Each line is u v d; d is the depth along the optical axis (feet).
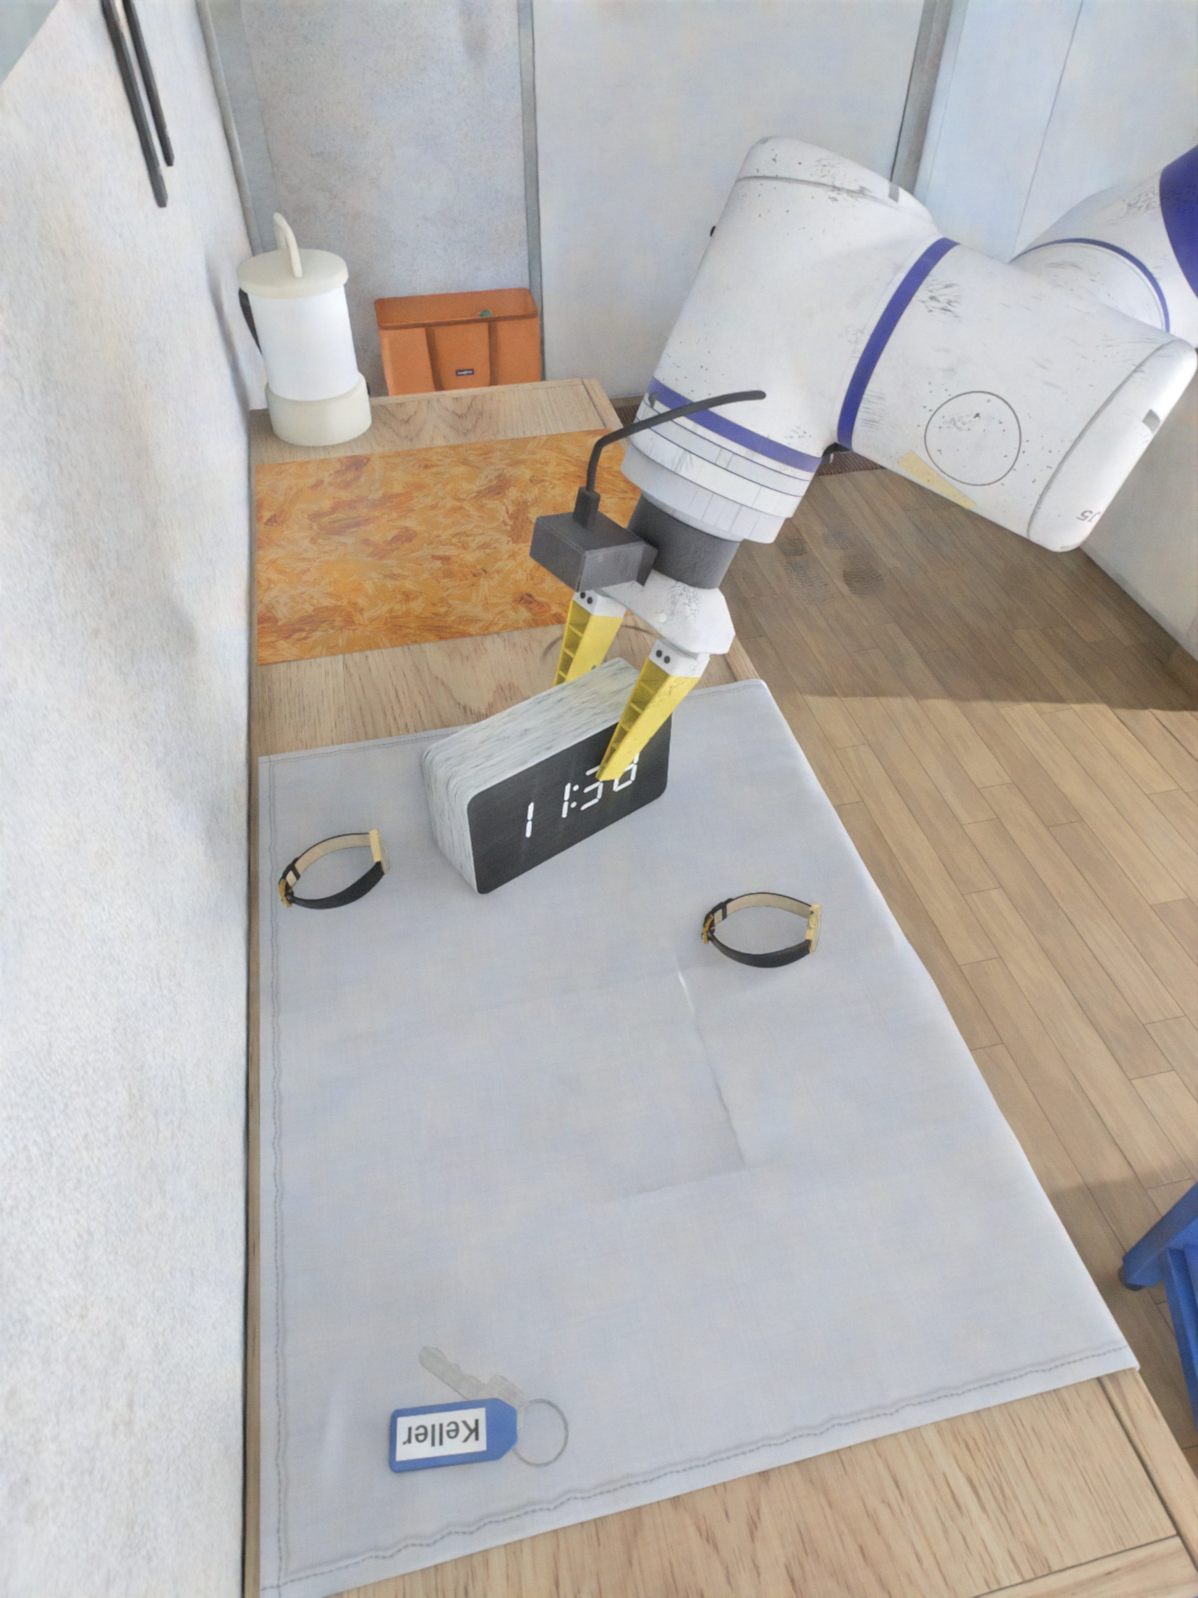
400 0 7.153
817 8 7.721
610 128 7.951
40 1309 0.868
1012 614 7.143
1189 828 5.737
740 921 2.004
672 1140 1.692
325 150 7.660
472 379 8.365
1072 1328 1.490
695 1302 1.517
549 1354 1.468
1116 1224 4.206
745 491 1.693
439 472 3.239
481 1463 1.376
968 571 7.514
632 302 8.915
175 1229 1.261
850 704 6.471
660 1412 1.418
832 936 1.982
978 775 6.027
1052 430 1.443
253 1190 1.636
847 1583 1.292
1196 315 1.655
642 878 2.080
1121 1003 4.940
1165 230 1.609
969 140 7.952
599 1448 1.389
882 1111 1.729
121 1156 1.116
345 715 2.434
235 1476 1.348
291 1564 1.302
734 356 1.609
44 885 1.025
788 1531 1.328
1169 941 5.196
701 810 2.213
